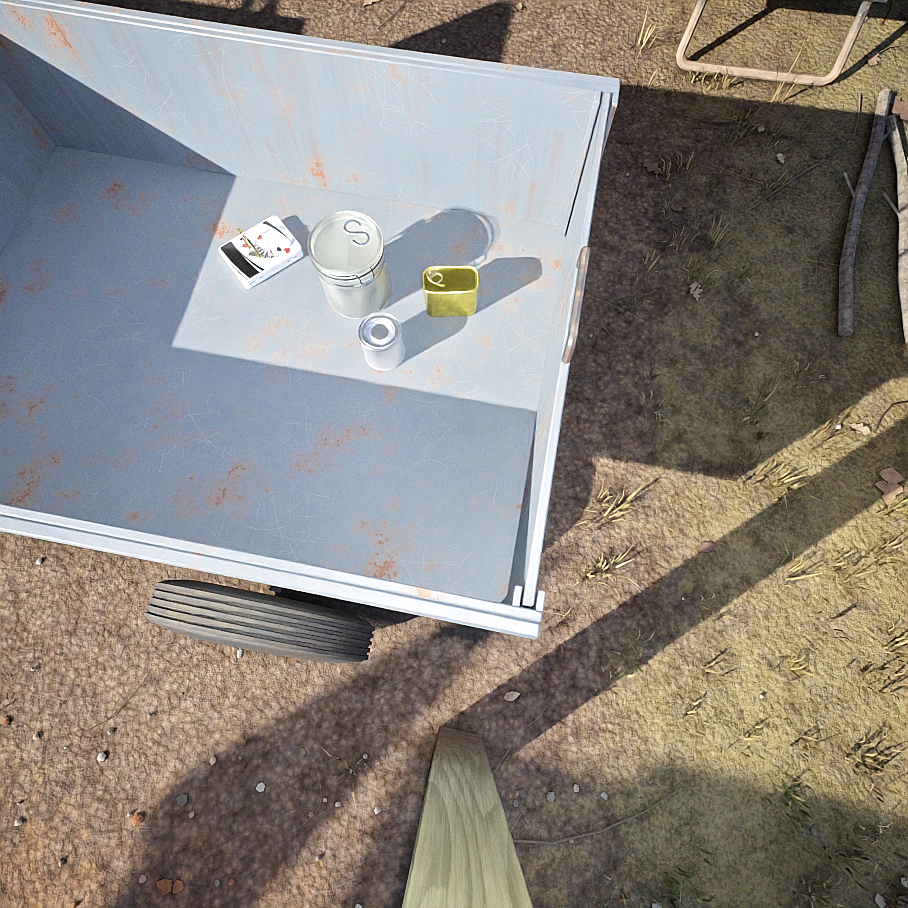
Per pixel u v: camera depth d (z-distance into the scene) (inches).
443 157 41.87
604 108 34.35
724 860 45.17
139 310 44.22
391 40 72.08
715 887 44.65
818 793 46.52
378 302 42.92
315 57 36.60
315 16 73.46
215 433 41.04
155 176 48.11
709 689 48.87
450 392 41.76
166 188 47.73
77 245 46.10
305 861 45.37
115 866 45.45
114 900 44.79
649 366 58.18
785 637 50.14
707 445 55.53
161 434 41.07
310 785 46.94
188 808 46.58
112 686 49.45
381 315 40.39
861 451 55.16
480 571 37.78
